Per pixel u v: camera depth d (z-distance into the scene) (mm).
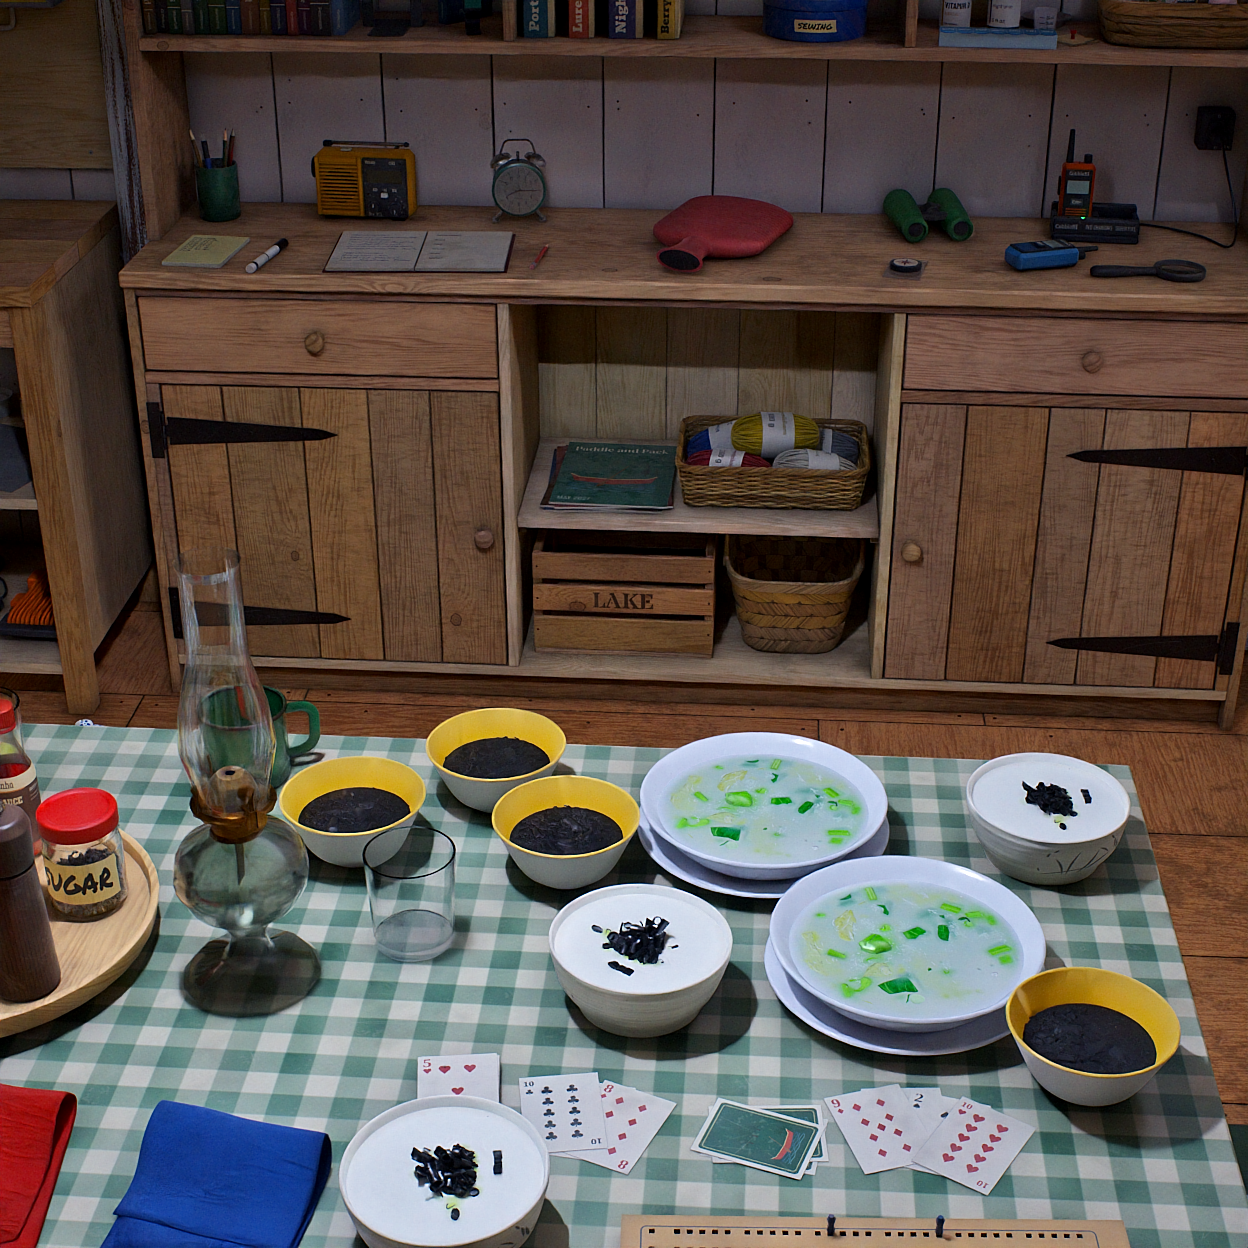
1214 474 3302
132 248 3579
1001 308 3196
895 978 1650
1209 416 3255
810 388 3698
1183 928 3014
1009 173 3494
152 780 1988
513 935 1763
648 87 3471
